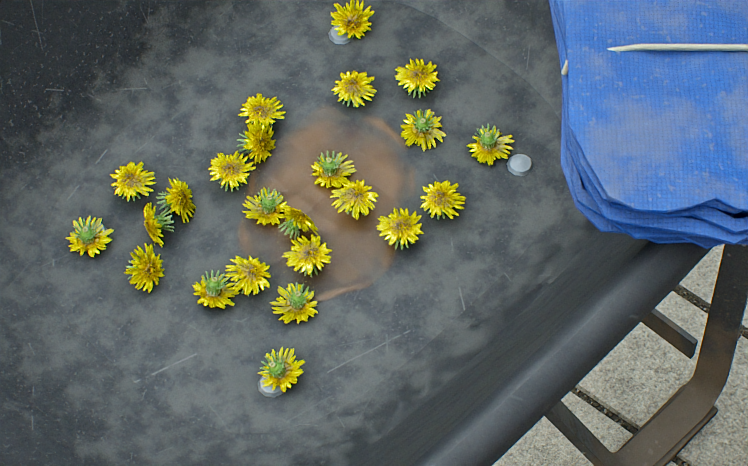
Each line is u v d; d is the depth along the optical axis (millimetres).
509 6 1652
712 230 1166
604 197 1163
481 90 1624
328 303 1508
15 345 1475
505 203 1559
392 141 1595
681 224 1167
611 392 1927
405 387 1456
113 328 1497
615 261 1301
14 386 1447
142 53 1629
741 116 1186
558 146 1591
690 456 1886
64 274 1525
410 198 1563
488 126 1578
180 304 1508
